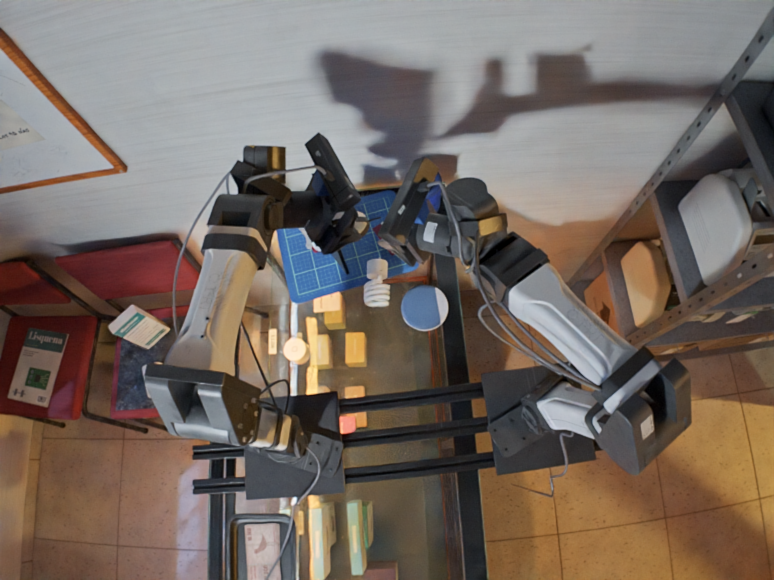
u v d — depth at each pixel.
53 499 1.777
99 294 1.436
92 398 1.934
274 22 0.680
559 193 1.219
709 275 0.996
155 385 0.454
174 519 1.727
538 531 1.622
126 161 0.974
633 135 0.985
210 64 0.747
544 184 1.173
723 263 0.939
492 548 1.614
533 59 0.776
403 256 0.690
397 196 0.602
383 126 0.935
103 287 1.400
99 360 1.998
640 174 1.139
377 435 0.869
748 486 1.592
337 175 0.622
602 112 0.912
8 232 1.212
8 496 1.630
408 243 0.645
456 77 0.815
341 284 1.015
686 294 1.030
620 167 1.107
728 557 1.504
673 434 0.464
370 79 0.810
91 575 1.655
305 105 0.863
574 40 0.734
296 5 0.654
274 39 0.711
